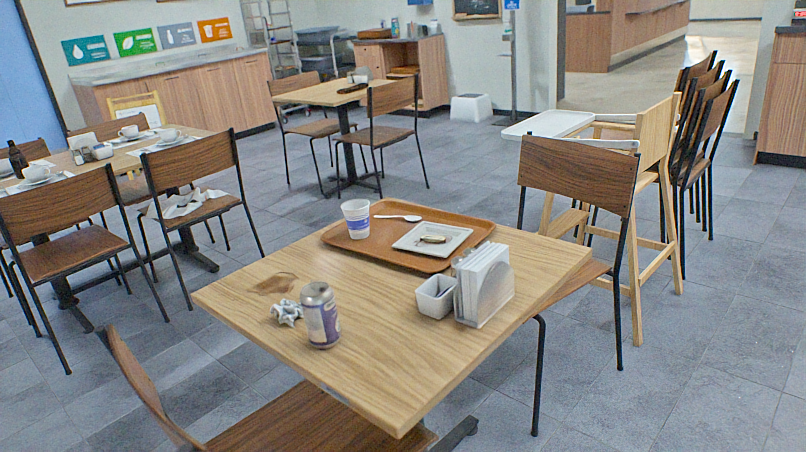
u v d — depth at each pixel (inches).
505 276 41.52
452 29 217.30
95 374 87.29
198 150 96.21
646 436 63.90
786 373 70.45
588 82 258.91
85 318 101.02
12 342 99.06
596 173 67.19
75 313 102.53
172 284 113.60
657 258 81.15
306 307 37.86
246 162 194.77
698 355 75.73
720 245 103.19
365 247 53.90
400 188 151.95
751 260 96.98
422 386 34.74
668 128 77.86
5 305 113.03
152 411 31.09
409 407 33.13
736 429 63.18
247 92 224.53
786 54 124.69
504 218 125.71
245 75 222.10
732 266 95.89
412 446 44.92
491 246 41.64
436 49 219.29
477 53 213.46
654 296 90.21
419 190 148.82
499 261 40.55
